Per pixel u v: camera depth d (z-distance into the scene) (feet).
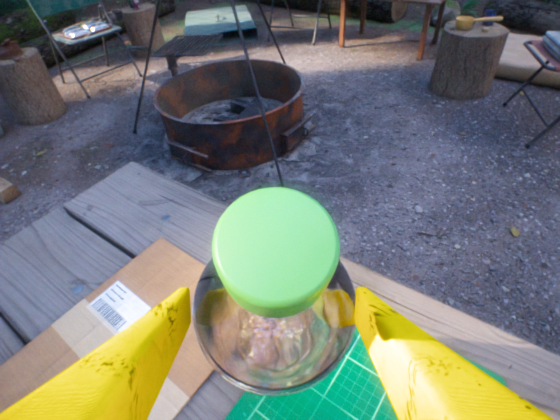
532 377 1.137
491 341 1.239
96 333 1.356
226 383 1.199
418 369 0.253
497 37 6.763
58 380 0.233
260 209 0.258
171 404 1.145
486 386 0.229
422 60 9.437
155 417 1.118
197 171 6.263
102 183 2.121
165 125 6.268
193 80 7.535
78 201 2.007
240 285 0.232
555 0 12.902
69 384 0.229
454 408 0.209
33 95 7.759
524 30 10.803
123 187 2.075
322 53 10.357
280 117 5.934
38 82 7.758
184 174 6.224
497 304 3.959
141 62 10.917
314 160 6.272
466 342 1.244
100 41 12.704
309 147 6.594
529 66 7.786
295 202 0.261
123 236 1.768
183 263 1.592
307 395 1.144
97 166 6.621
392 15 11.924
